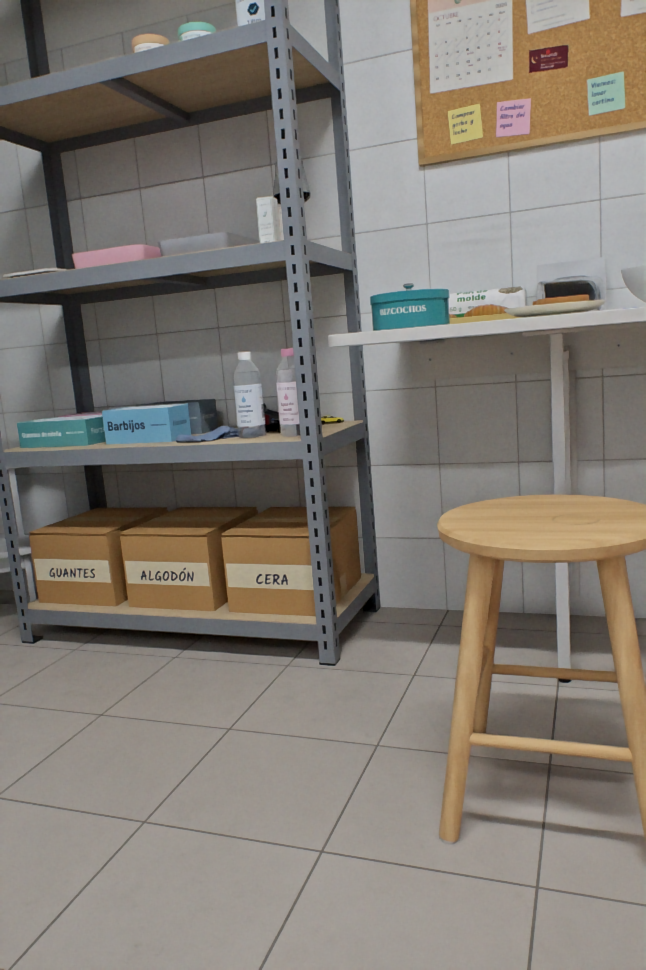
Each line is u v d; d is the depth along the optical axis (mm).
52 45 2093
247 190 1981
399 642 1822
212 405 2026
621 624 975
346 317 1955
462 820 1126
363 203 1885
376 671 1669
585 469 1825
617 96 1644
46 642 2018
